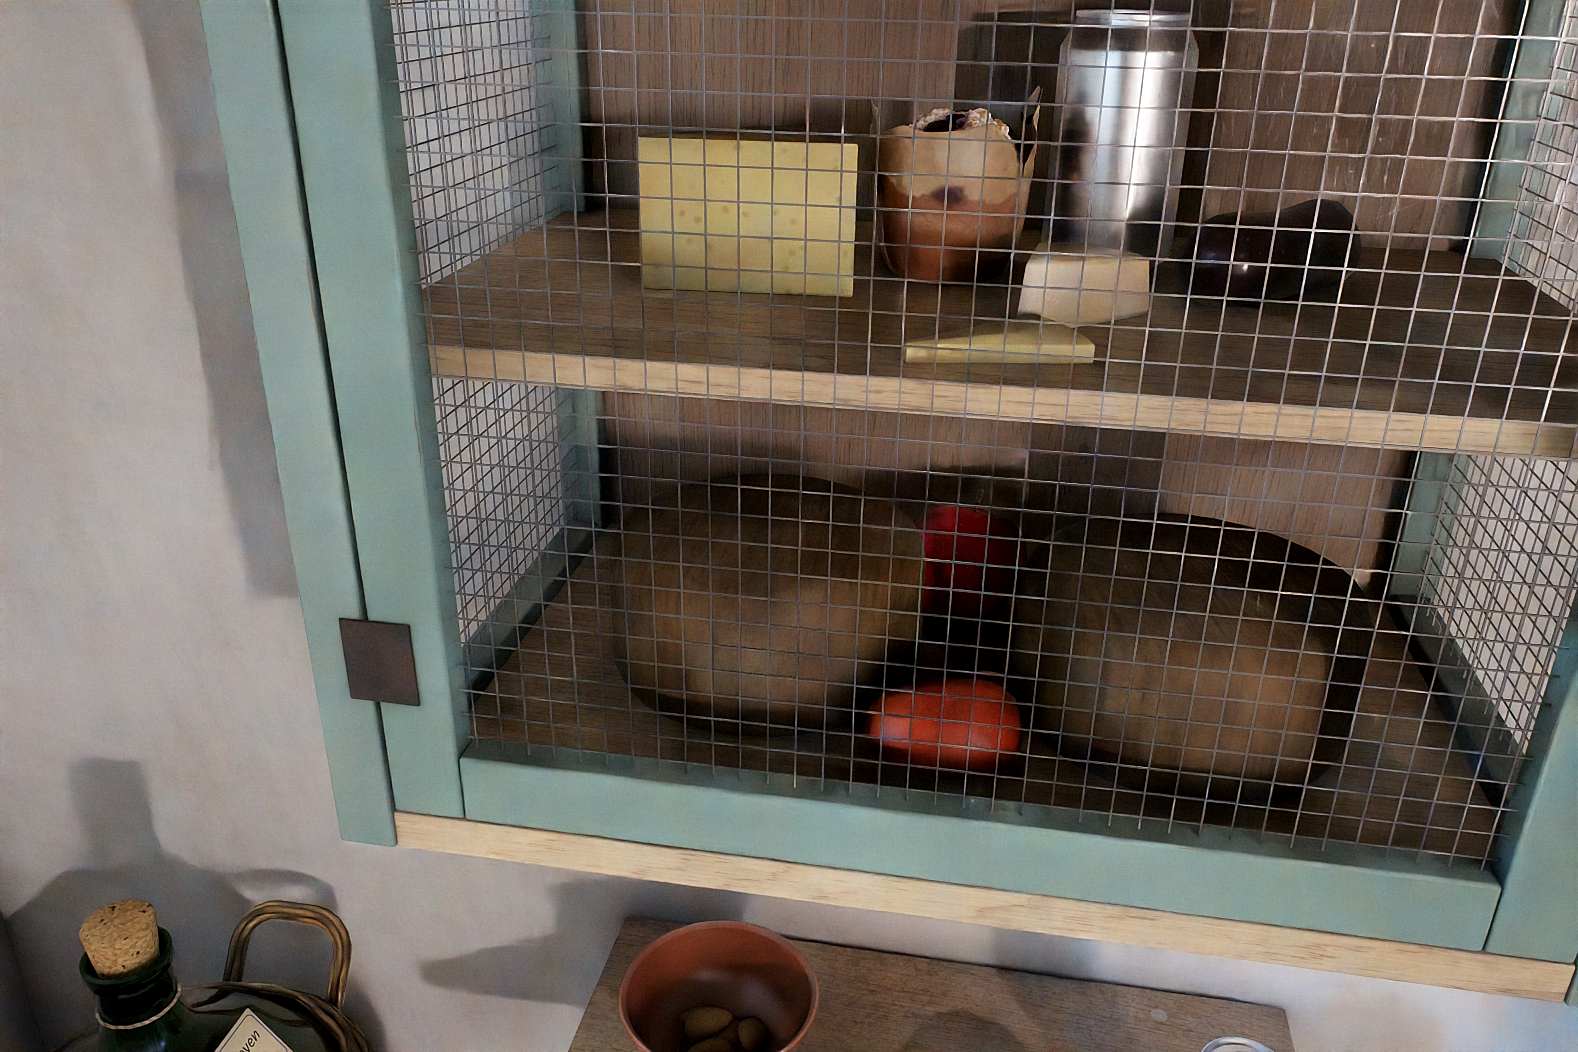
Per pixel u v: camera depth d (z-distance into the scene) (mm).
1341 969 519
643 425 832
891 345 449
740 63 726
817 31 711
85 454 938
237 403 896
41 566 990
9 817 1115
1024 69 700
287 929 1112
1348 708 591
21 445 945
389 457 495
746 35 719
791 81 725
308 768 1028
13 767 1088
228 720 1022
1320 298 598
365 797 572
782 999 910
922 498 818
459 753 555
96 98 819
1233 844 508
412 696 541
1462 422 426
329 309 473
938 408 478
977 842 522
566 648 711
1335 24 664
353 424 492
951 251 589
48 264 877
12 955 1188
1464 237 401
